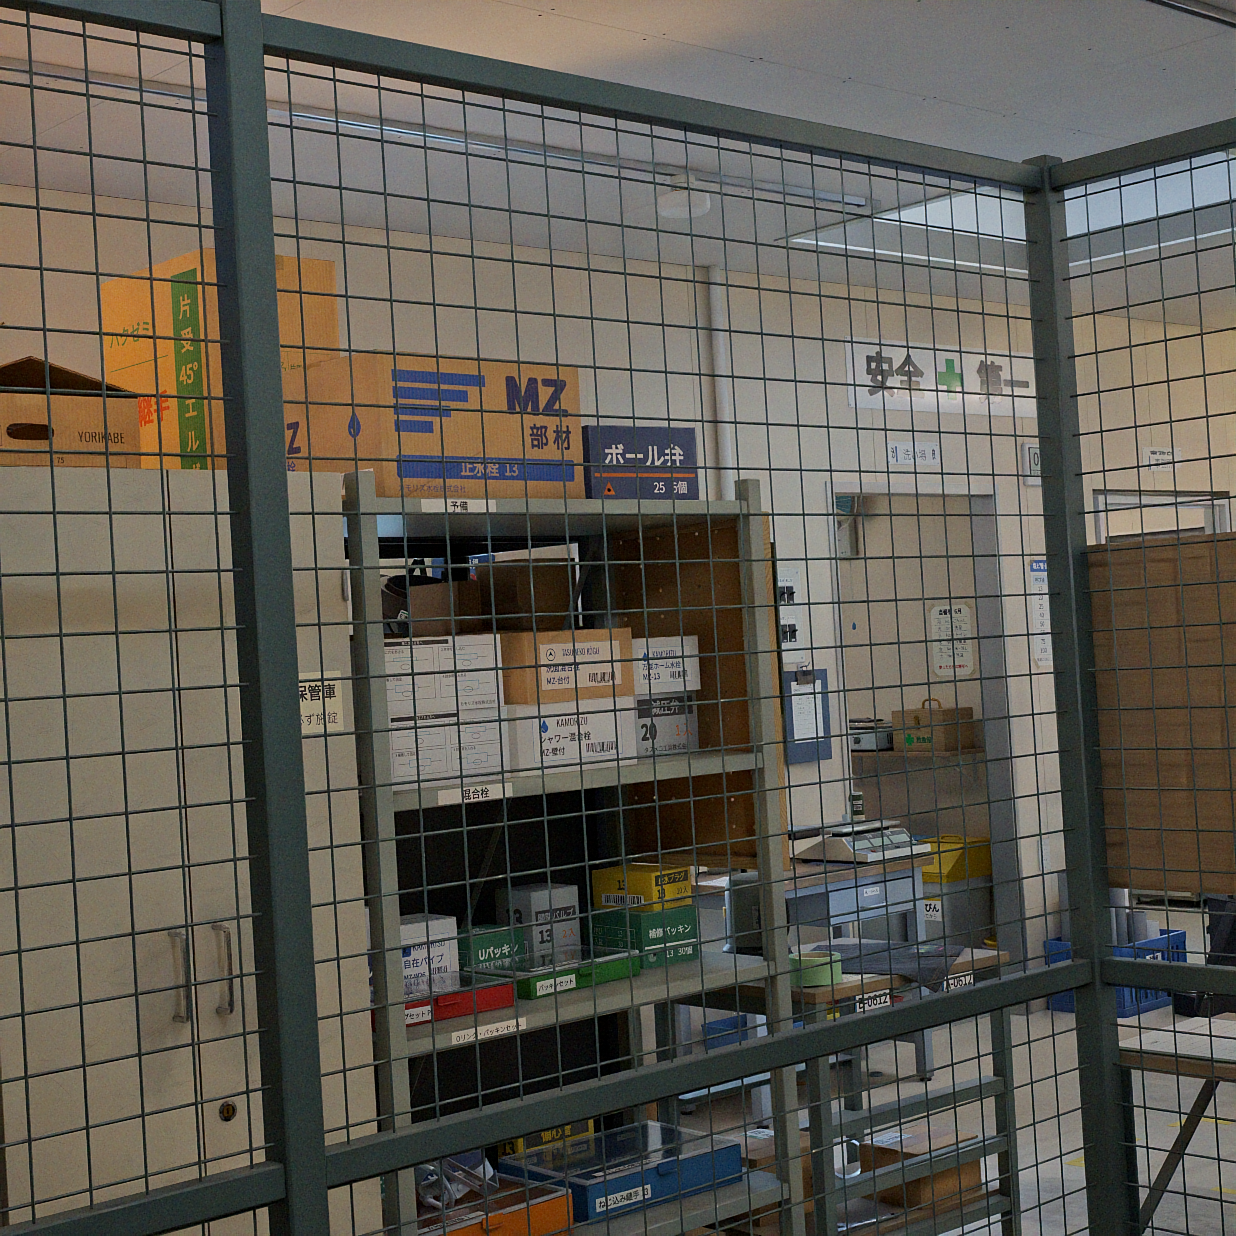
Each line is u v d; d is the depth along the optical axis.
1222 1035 2.610
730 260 6.705
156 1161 2.794
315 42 1.817
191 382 3.679
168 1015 2.819
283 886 1.738
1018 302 7.927
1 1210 1.573
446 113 4.698
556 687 3.401
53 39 3.989
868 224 6.663
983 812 8.506
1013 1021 7.646
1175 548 2.478
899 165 2.379
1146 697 2.515
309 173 5.190
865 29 4.240
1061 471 2.550
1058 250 2.562
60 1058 2.707
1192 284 7.743
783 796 3.686
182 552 2.874
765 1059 2.135
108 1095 2.751
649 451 3.603
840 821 6.931
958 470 7.669
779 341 7.031
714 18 4.105
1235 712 2.424
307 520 3.020
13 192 5.126
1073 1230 4.968
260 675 1.736
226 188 1.752
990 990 2.398
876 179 5.641
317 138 4.852
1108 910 2.557
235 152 1.745
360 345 5.827
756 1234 3.831
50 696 1.624
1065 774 2.560
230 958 2.846
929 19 4.197
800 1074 4.284
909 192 5.833
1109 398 8.375
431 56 1.905
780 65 4.468
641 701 3.621
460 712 3.267
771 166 5.413
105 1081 2.749
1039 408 2.572
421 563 4.467
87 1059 2.733
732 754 3.638
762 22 4.150
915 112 4.940
